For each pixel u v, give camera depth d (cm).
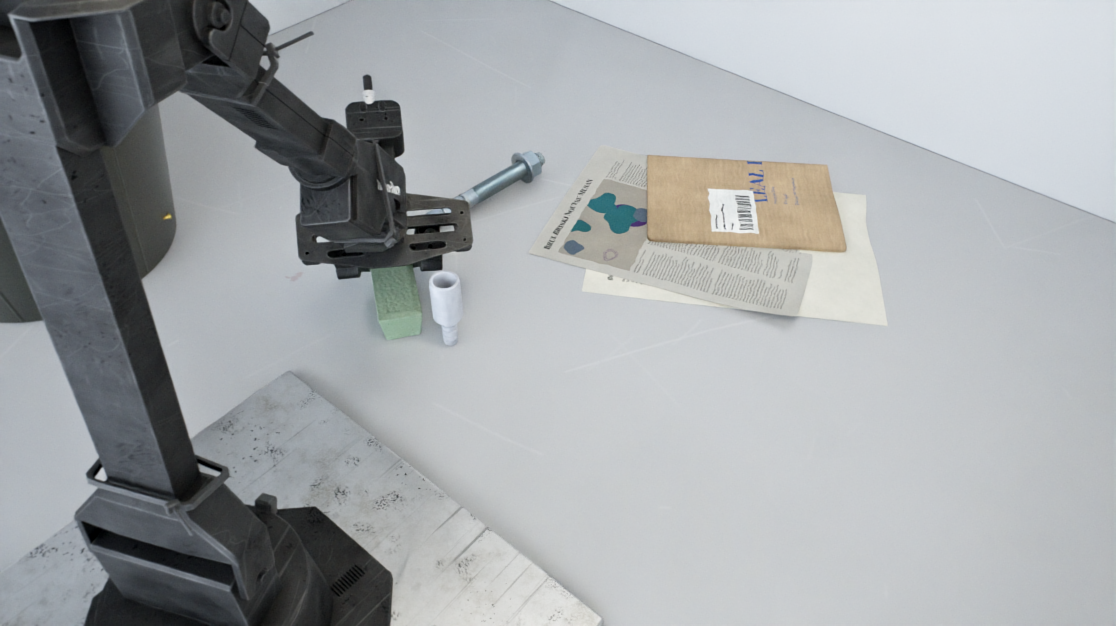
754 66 113.6
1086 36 86.7
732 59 115.2
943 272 88.4
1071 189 95.7
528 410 74.6
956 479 70.4
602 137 104.9
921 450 72.4
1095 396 77.0
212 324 81.2
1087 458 72.2
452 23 125.1
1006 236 92.7
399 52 118.8
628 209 94.7
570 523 66.7
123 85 31.9
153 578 48.6
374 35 122.1
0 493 67.8
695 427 73.6
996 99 95.7
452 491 68.6
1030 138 95.6
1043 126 94.0
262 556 48.0
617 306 84.0
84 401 41.2
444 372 77.5
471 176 98.7
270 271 86.6
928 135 103.1
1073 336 82.2
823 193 96.9
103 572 62.1
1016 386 77.6
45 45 30.0
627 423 73.8
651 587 63.1
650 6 119.3
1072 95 90.5
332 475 68.2
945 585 63.7
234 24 35.6
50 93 30.7
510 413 74.3
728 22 112.6
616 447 71.9
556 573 63.7
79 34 31.1
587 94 111.9
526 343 80.2
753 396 76.2
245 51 36.7
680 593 62.8
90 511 46.3
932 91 99.9
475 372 77.5
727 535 66.3
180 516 42.8
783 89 112.6
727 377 77.7
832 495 69.0
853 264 88.9
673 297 84.9
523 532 66.1
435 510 66.1
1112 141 90.4
